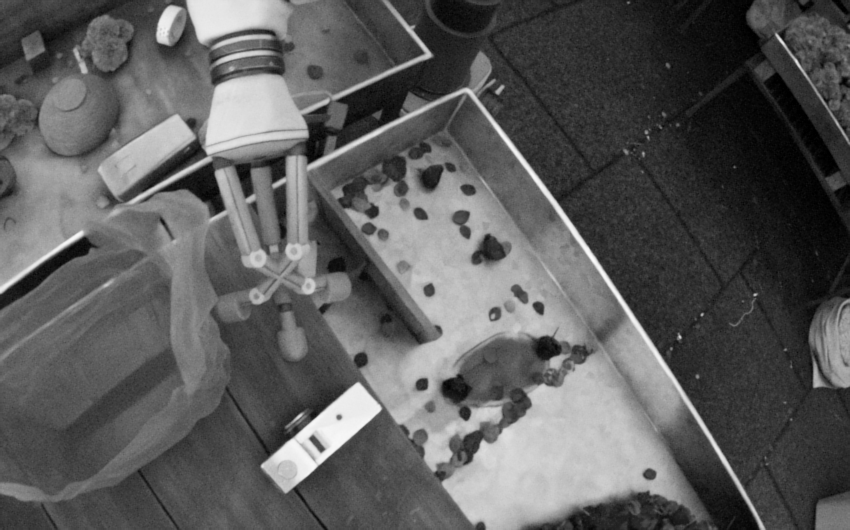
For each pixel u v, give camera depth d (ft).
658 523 1.870
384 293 2.128
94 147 2.074
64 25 2.135
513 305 2.331
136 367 1.521
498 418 2.171
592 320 2.369
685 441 2.228
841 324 6.216
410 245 2.295
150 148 2.061
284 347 1.500
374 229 2.268
